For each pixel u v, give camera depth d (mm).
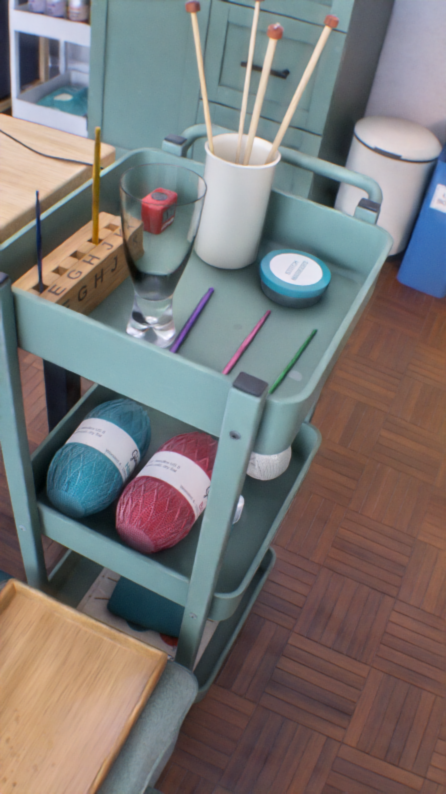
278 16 1528
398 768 1024
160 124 1882
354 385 1619
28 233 596
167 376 524
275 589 1229
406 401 1605
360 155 1797
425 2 1785
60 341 553
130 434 831
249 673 1113
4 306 532
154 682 698
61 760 647
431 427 1558
